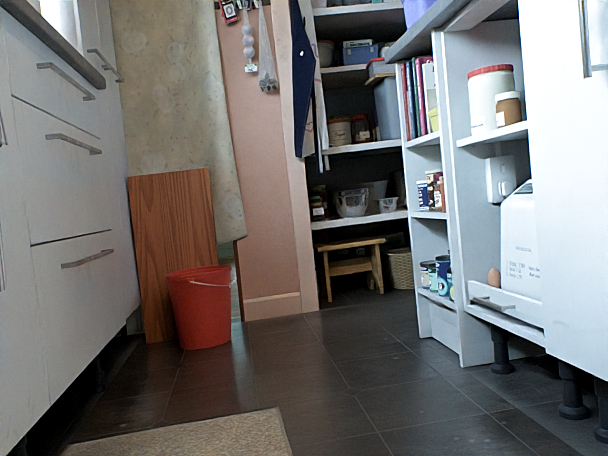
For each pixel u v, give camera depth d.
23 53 1.176
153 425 1.451
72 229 1.394
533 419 1.213
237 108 2.537
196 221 2.394
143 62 2.482
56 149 1.333
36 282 1.111
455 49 1.523
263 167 2.562
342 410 1.390
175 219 2.383
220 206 2.513
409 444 1.168
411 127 1.802
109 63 2.123
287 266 2.595
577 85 0.941
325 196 2.972
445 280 1.694
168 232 2.381
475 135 1.413
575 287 1.008
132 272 2.311
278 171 2.572
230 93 2.530
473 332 1.580
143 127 2.493
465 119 1.535
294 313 2.596
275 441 1.246
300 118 2.482
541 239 1.103
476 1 1.308
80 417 1.582
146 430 1.406
